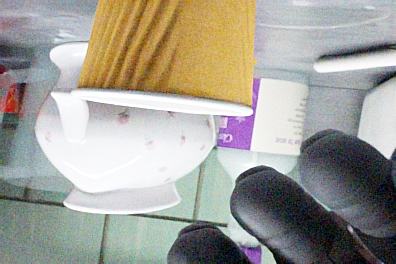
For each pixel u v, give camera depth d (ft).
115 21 0.512
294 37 1.000
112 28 0.512
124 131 0.742
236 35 0.522
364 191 0.248
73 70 0.799
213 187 1.865
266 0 0.757
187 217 1.881
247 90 0.547
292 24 0.893
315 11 0.791
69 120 0.737
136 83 0.488
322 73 1.453
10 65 1.918
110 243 1.921
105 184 0.790
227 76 0.512
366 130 1.414
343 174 0.245
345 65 1.084
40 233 1.961
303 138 1.762
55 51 0.801
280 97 1.437
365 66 1.043
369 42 0.976
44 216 1.959
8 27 1.219
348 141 0.254
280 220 0.286
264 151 1.437
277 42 1.068
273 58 1.278
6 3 0.958
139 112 0.753
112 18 0.512
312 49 1.106
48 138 0.775
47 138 0.777
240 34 0.527
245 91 0.545
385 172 0.251
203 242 0.301
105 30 0.521
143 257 1.903
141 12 0.498
